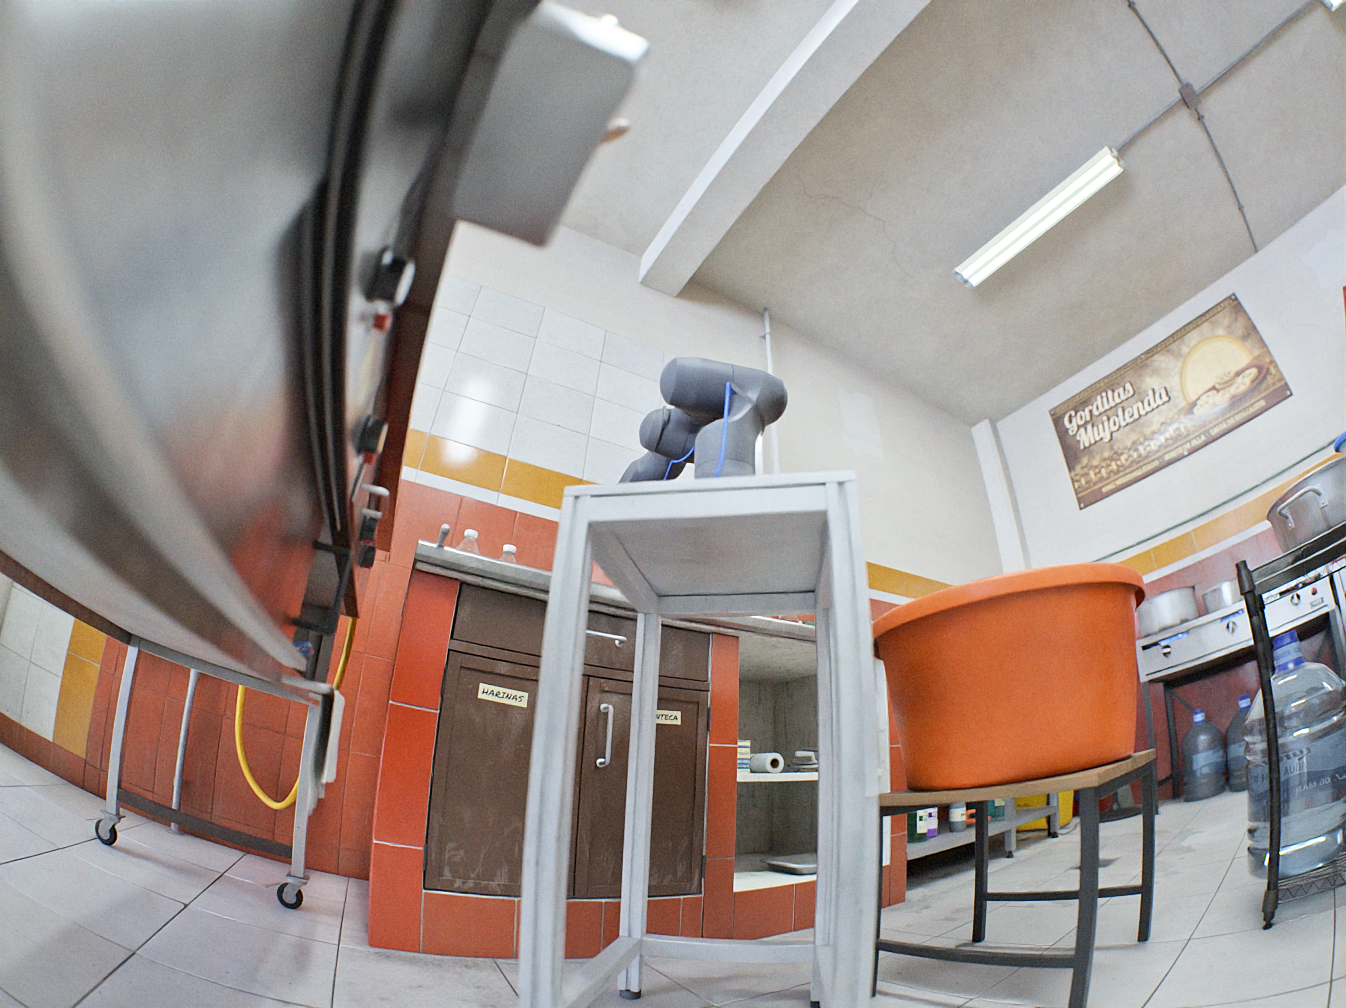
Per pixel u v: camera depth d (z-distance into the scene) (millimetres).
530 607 1255
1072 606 739
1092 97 1699
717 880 1167
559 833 553
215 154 124
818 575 952
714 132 2242
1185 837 1170
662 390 1059
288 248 264
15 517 209
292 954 585
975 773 736
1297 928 273
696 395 1036
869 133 2164
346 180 252
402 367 686
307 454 488
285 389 357
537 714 621
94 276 87
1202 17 1052
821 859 822
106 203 79
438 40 240
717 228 2505
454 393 2047
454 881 905
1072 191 2121
